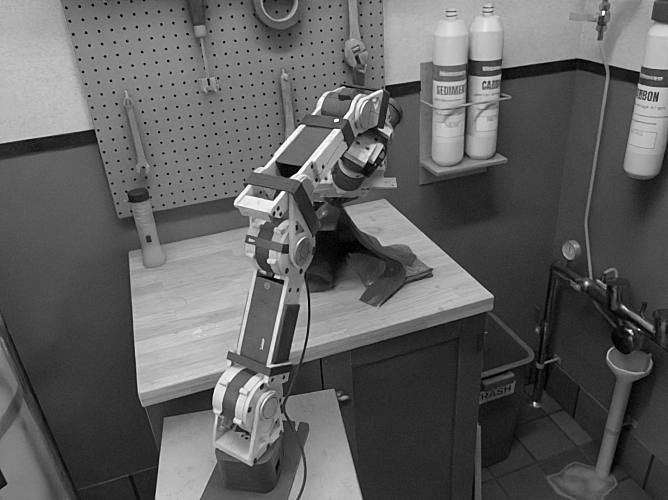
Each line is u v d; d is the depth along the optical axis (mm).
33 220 1313
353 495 841
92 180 1320
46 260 1364
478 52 1432
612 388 1794
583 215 1754
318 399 1022
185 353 1048
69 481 1205
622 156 1555
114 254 1416
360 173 957
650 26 1380
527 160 1730
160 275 1305
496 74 1454
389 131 940
